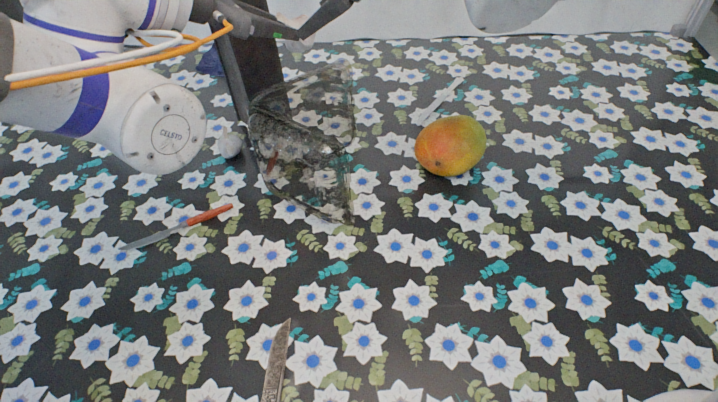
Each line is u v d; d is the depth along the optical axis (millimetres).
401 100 1126
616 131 1017
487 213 876
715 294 743
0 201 952
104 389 681
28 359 718
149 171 463
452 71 1201
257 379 682
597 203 881
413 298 761
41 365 710
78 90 393
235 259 829
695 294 744
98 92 409
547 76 1168
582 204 881
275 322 742
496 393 654
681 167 935
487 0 444
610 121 1040
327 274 799
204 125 491
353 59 1260
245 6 657
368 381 673
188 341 726
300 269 808
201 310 762
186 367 698
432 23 1282
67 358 716
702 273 769
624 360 677
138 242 854
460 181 935
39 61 364
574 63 1202
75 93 392
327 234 858
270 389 665
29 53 357
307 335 725
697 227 833
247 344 719
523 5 462
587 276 775
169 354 713
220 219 894
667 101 1080
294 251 835
